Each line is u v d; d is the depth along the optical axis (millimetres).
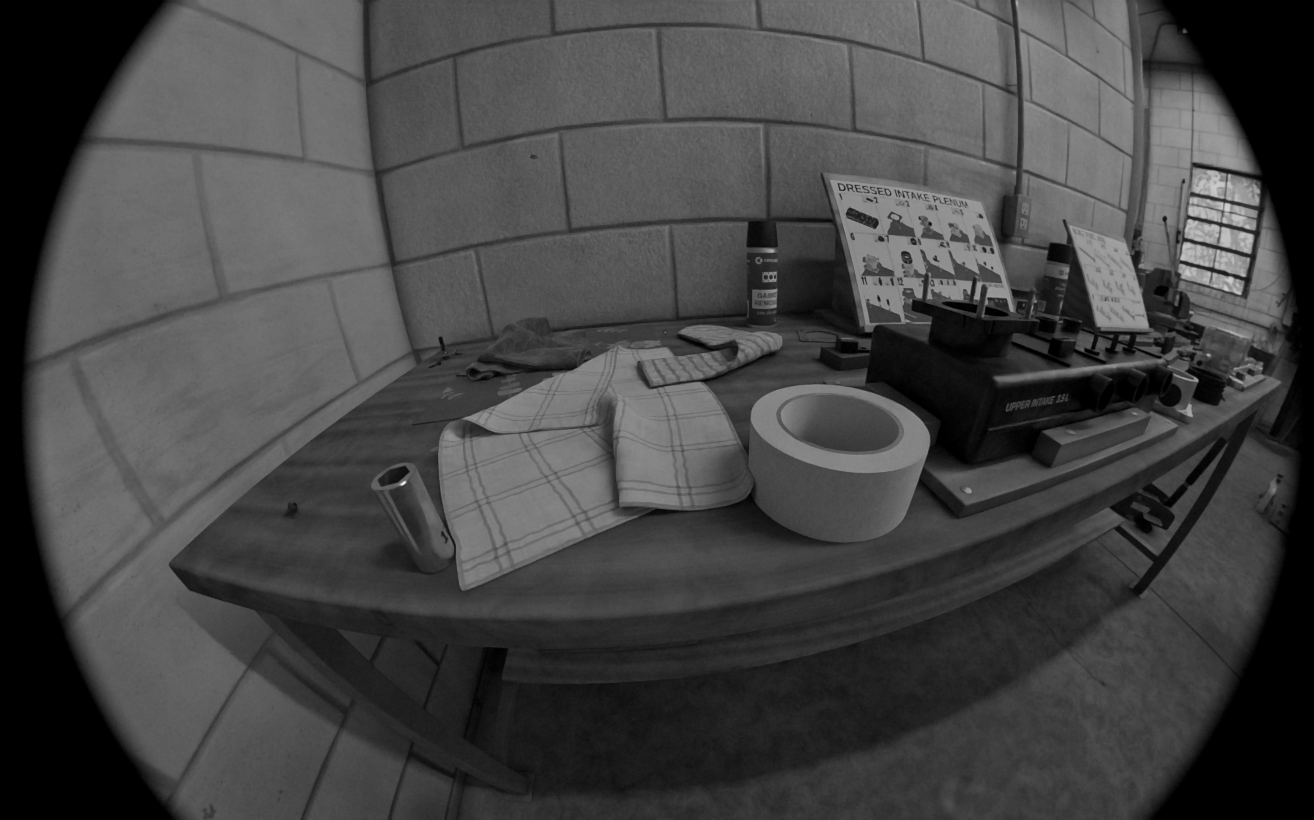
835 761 579
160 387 192
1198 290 1436
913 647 796
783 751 625
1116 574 740
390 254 630
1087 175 600
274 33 232
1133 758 279
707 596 163
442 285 672
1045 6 390
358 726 360
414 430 348
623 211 646
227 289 275
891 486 165
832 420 253
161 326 191
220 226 251
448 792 486
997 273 576
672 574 177
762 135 596
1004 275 577
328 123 398
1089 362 194
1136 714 358
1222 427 194
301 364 408
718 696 775
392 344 645
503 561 186
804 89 553
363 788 310
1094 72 451
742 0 467
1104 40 392
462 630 159
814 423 257
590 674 695
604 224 654
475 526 212
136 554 144
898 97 554
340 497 239
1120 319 592
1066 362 188
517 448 300
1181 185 1285
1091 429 188
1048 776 367
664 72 532
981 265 575
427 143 543
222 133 218
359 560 180
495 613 156
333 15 322
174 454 205
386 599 157
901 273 563
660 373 420
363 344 555
